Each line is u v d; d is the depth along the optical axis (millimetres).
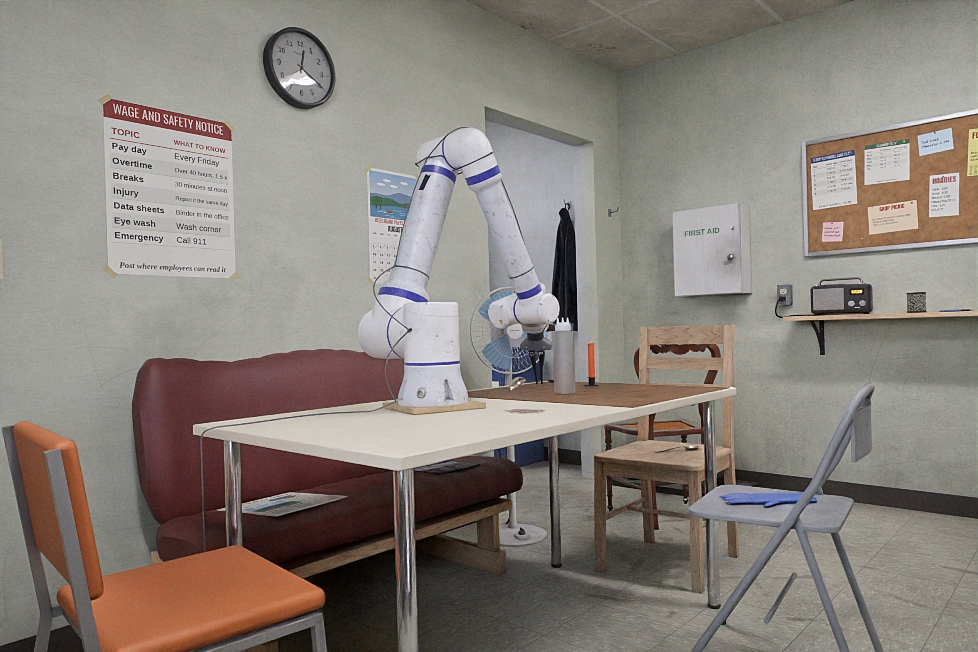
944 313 3148
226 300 2499
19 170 2030
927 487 3415
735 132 4013
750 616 2267
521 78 3787
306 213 2755
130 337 2252
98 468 2174
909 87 3430
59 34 2114
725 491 2084
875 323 3552
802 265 3783
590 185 4324
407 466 1249
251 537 1916
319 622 1324
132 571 1467
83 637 1058
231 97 2527
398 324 1971
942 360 3363
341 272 2876
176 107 2377
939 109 3349
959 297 3311
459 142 2118
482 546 2759
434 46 3299
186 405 2230
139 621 1209
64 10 2126
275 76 2610
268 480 2379
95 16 2191
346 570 2808
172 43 2370
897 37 3460
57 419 2092
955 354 3327
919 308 3422
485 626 2246
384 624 2283
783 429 3869
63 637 2090
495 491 2652
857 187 3580
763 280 3925
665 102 4301
